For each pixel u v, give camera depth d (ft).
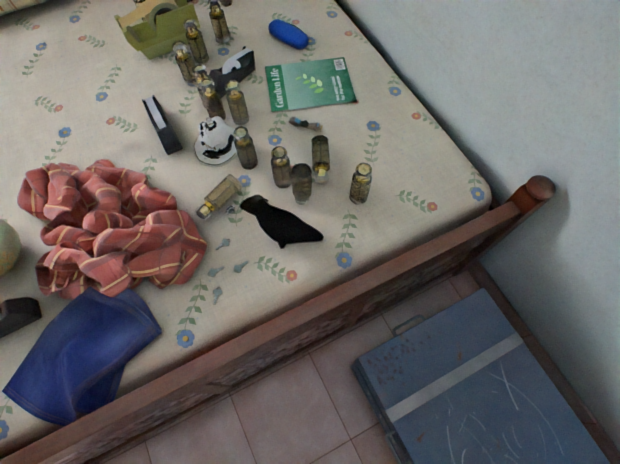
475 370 3.277
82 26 4.291
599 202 2.699
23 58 4.088
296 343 3.593
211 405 4.110
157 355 2.739
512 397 3.184
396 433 3.144
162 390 2.479
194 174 3.402
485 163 3.645
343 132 3.596
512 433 3.067
